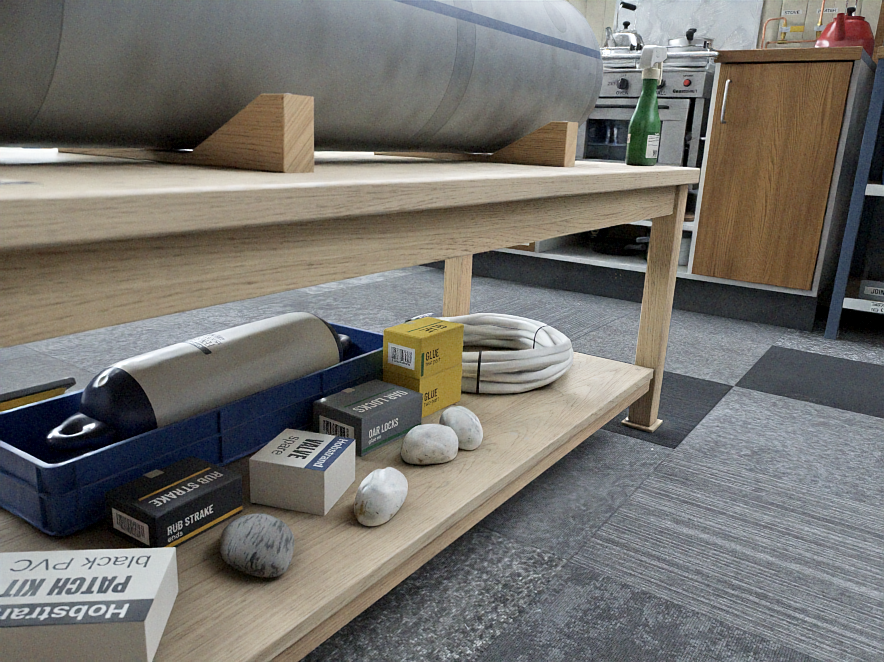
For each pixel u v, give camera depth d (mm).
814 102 2219
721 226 2450
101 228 418
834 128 2202
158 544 757
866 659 859
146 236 445
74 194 402
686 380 1856
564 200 985
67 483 777
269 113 651
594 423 1257
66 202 398
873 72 2488
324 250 611
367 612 903
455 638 863
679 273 2583
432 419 1164
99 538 791
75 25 535
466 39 933
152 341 1985
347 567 758
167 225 453
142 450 852
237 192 493
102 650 591
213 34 629
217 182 513
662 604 945
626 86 2599
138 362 925
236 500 845
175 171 612
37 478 771
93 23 544
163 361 940
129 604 608
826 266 2415
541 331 1472
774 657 855
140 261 470
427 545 853
